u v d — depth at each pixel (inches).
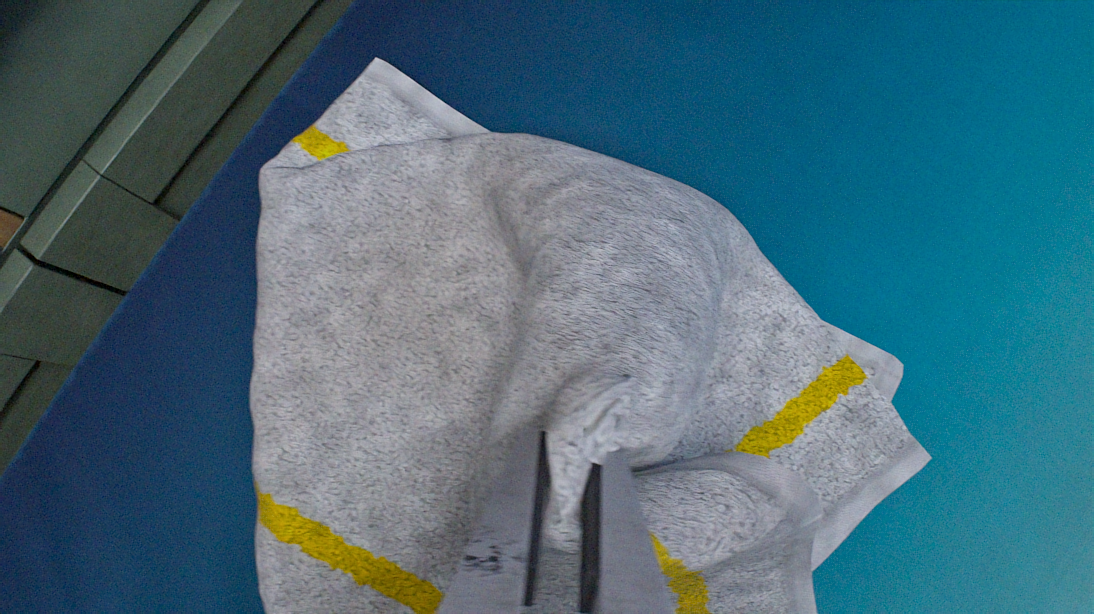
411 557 10.60
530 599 5.02
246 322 11.46
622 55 11.90
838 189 11.41
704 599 9.85
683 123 11.67
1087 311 10.94
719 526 6.61
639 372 6.01
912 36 11.76
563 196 8.50
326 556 10.40
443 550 10.62
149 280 11.64
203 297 11.55
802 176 11.46
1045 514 10.50
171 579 10.88
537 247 8.04
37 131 15.82
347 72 12.05
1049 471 10.59
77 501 11.12
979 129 11.47
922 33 11.76
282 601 10.22
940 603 10.38
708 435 10.37
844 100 11.63
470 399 10.57
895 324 11.04
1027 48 11.66
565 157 9.47
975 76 11.61
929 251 11.20
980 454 10.69
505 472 5.48
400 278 10.76
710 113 11.68
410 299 10.70
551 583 9.06
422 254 10.72
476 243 10.48
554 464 5.48
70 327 19.62
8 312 17.21
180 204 21.22
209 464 11.13
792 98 11.67
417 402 10.83
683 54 11.86
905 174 11.40
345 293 10.86
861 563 10.52
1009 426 10.73
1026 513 10.52
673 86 11.78
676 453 10.18
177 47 17.82
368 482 10.67
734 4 11.96
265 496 10.41
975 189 11.32
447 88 11.93
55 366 20.43
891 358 10.82
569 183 8.75
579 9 12.06
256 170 11.85
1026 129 11.44
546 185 8.89
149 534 11.00
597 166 9.25
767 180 11.47
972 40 11.71
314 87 12.03
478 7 12.14
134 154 17.97
